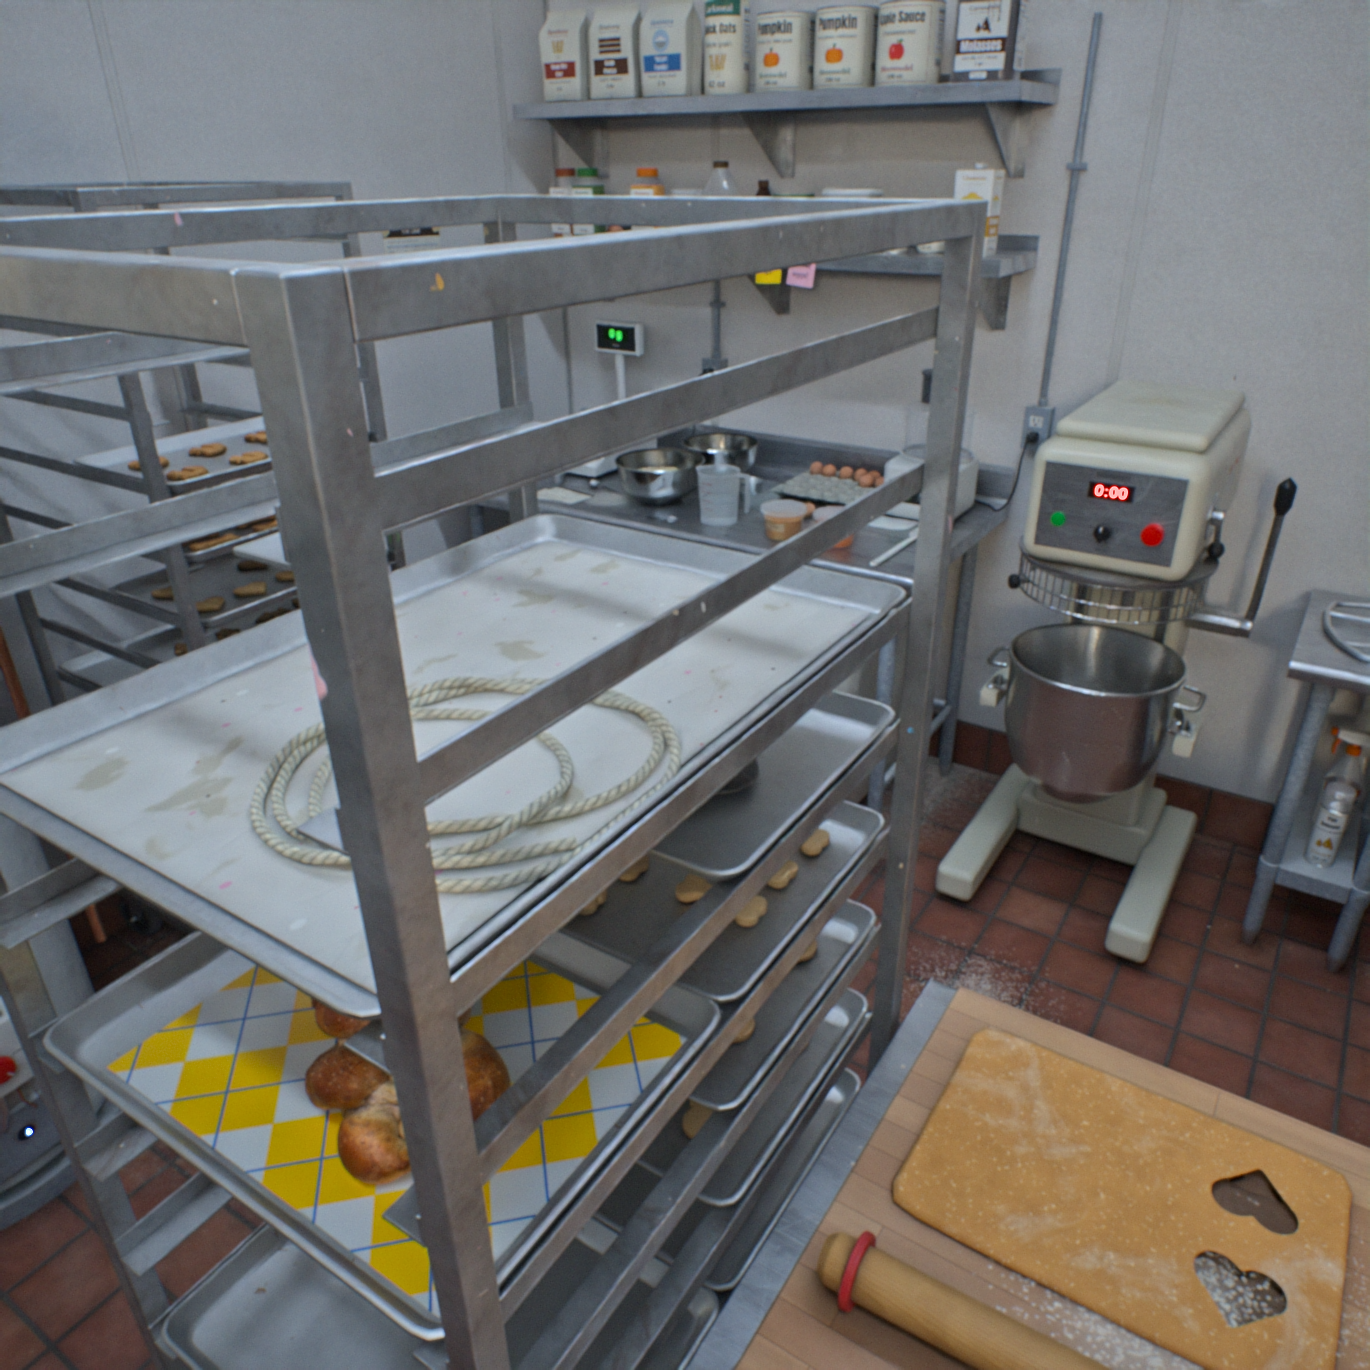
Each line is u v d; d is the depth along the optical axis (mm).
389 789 413
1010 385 2846
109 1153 909
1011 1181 957
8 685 1892
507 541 1145
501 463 457
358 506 366
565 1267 1080
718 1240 945
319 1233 698
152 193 1642
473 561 1104
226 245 2505
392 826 419
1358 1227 922
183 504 831
